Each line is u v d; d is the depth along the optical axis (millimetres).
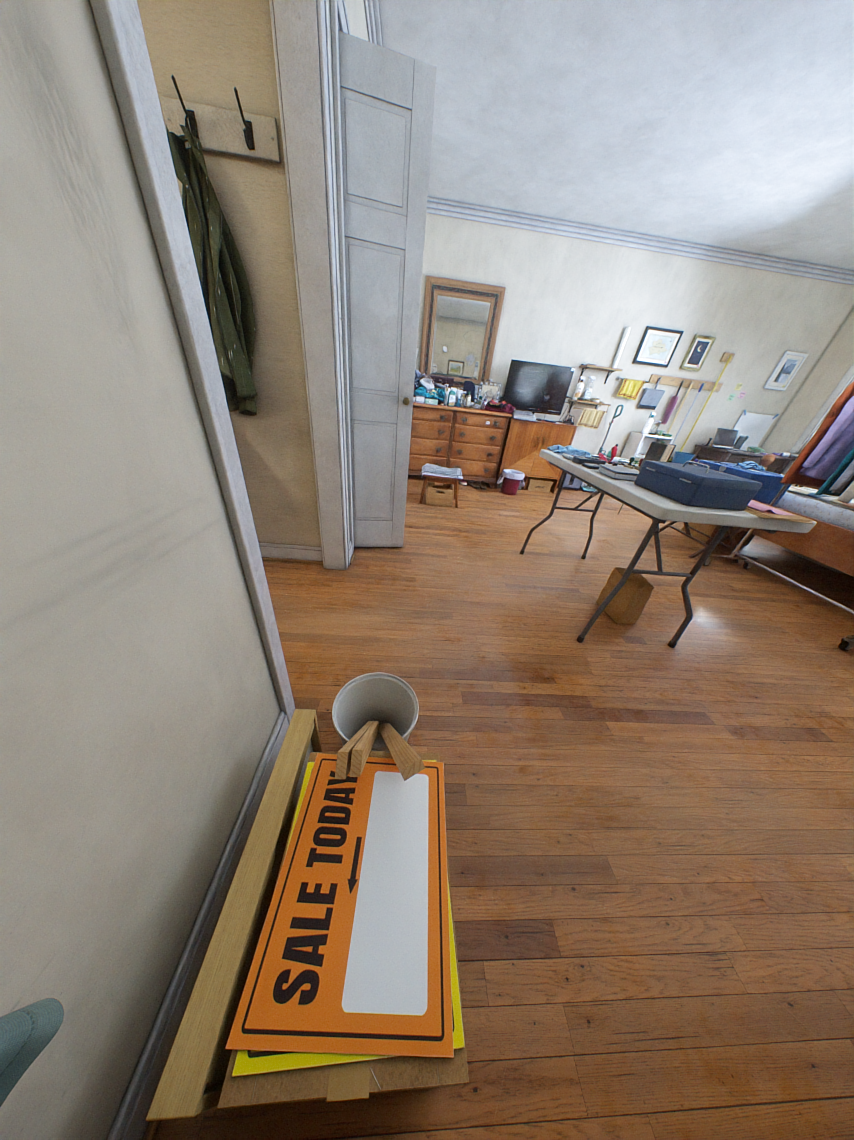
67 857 330
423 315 3392
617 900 734
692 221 2791
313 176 1018
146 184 358
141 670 410
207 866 599
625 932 690
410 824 567
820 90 1614
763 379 3857
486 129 2093
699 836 866
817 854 858
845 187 2213
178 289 409
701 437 4222
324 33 893
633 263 3230
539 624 1622
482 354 3605
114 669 370
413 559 2094
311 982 408
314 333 1246
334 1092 350
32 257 266
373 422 1724
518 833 828
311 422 1430
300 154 992
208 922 588
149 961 461
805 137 1878
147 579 410
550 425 3601
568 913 707
